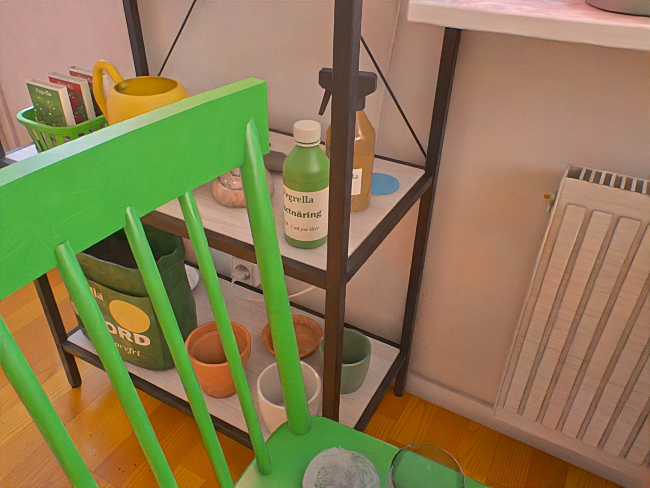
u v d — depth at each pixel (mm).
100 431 1128
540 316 856
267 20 954
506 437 1135
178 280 1012
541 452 1108
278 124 1052
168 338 429
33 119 912
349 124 540
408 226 1018
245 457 1083
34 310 1429
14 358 322
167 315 421
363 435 604
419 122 905
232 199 781
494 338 1046
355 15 484
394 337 1179
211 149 431
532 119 814
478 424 1160
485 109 841
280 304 530
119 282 962
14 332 1362
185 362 442
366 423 996
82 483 371
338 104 530
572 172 776
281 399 1012
